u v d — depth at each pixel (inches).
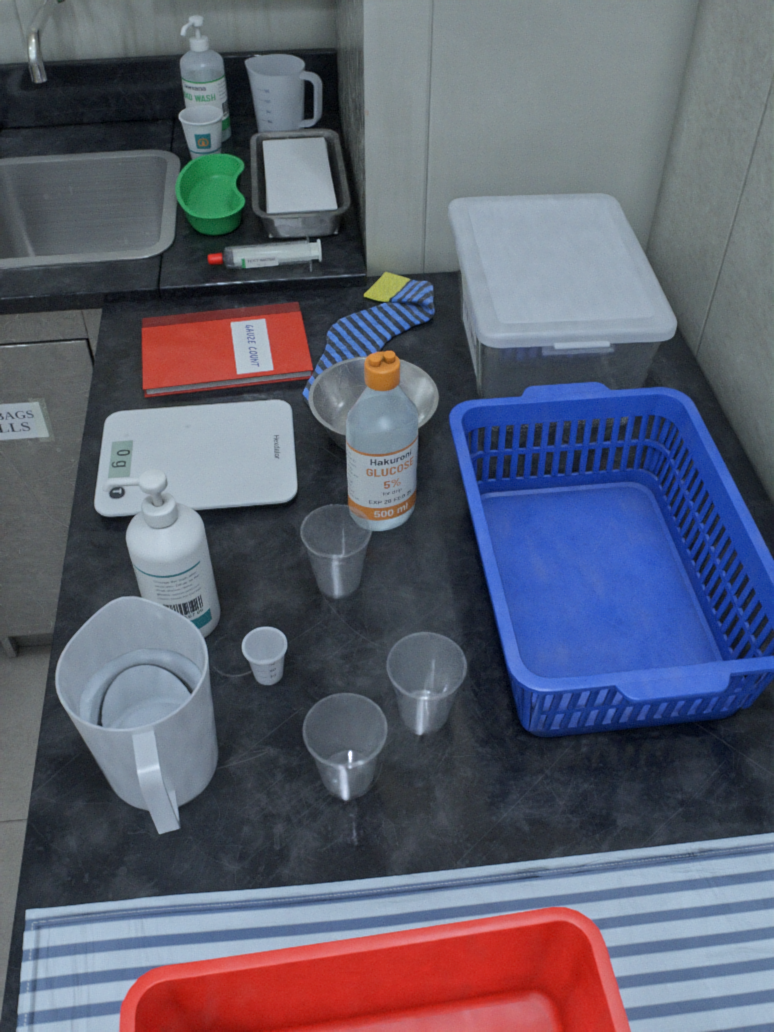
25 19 61.55
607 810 32.64
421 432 45.68
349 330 50.80
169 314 52.03
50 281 52.76
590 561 40.07
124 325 51.32
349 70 55.53
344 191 55.83
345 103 60.78
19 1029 27.63
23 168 62.13
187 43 63.93
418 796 32.95
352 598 38.82
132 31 62.94
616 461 44.45
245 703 35.42
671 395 40.36
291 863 31.28
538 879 30.94
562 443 45.25
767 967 29.03
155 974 24.70
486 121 49.10
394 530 41.37
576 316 41.45
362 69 47.45
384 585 39.30
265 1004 26.35
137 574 34.76
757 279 42.67
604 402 40.38
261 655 36.88
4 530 65.09
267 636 35.84
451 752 34.12
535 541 40.81
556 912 25.92
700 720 34.84
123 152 62.84
